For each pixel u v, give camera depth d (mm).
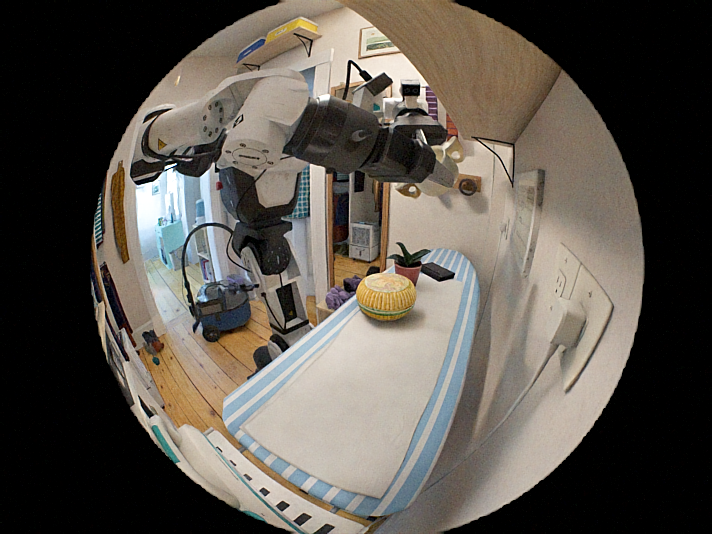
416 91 394
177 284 2374
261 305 2153
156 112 150
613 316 73
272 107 171
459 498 164
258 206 579
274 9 566
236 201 571
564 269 185
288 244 755
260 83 168
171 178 3068
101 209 513
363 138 214
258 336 1721
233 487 112
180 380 1077
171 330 1546
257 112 164
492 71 189
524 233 428
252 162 204
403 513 383
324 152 224
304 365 414
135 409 276
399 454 244
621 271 70
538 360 208
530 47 76
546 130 244
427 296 674
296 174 640
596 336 87
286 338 734
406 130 417
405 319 568
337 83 1106
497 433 225
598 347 83
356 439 271
